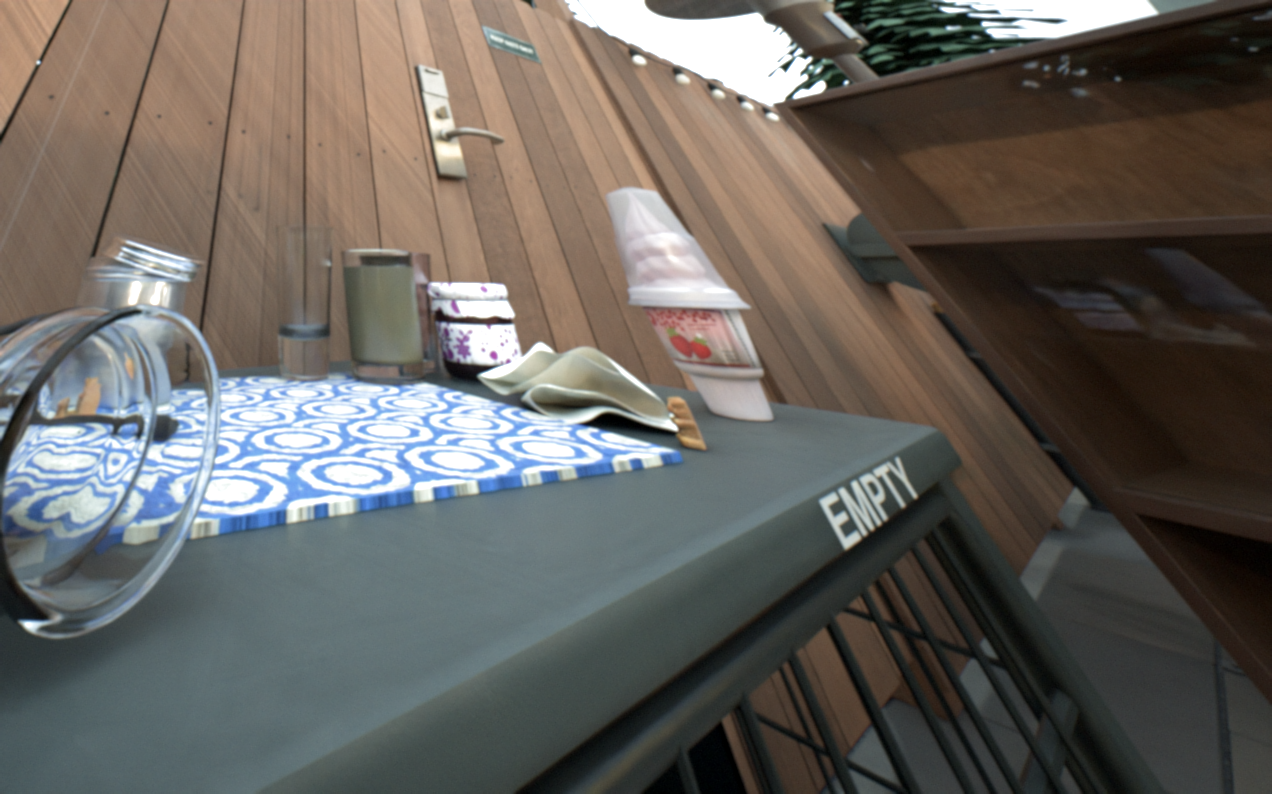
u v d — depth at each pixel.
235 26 0.836
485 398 0.352
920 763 0.681
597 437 0.255
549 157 1.156
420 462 0.215
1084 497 1.546
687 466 0.227
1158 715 0.766
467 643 0.113
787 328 1.207
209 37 0.788
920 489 0.244
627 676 0.120
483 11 1.482
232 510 0.167
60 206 0.521
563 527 0.168
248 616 0.121
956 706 0.766
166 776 0.082
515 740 0.101
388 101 0.931
